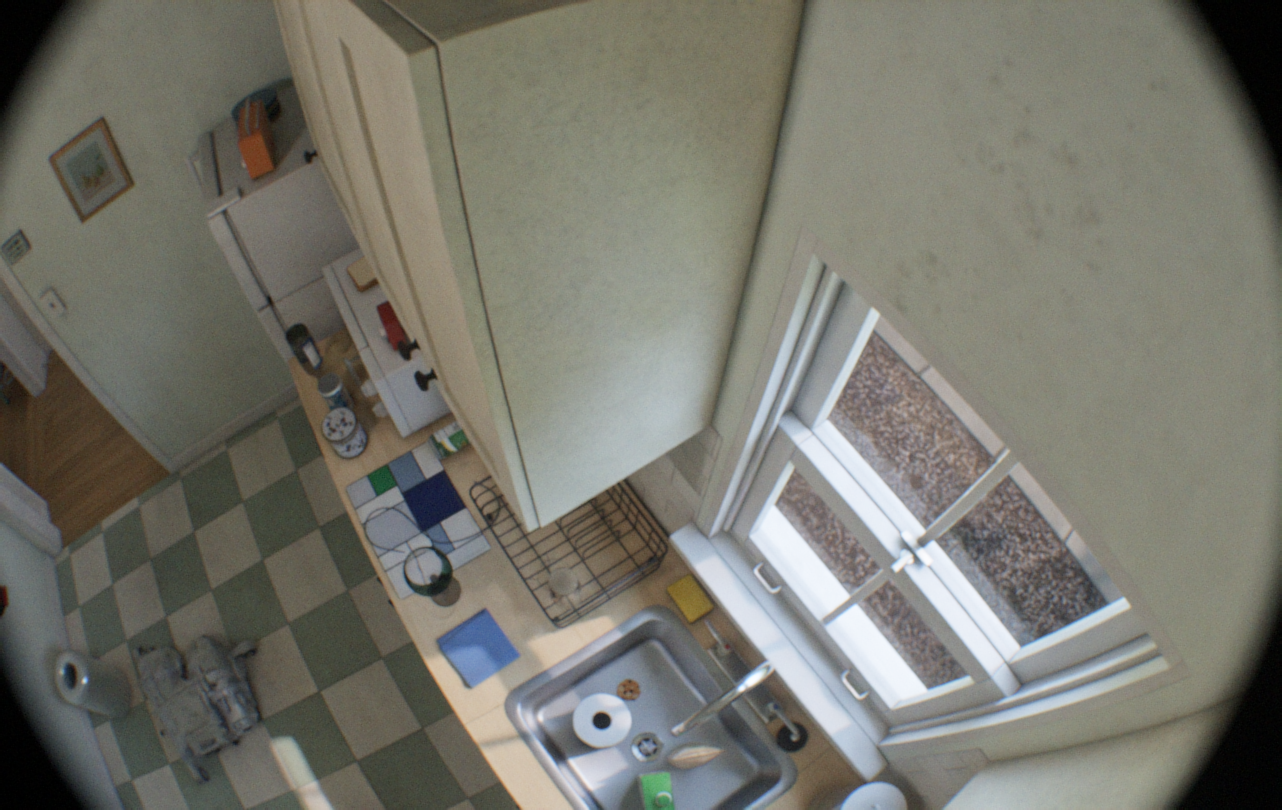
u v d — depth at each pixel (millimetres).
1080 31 248
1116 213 295
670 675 1422
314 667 2023
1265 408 227
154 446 2233
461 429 1509
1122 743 406
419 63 304
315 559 2266
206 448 2477
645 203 513
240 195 1300
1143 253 288
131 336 1830
